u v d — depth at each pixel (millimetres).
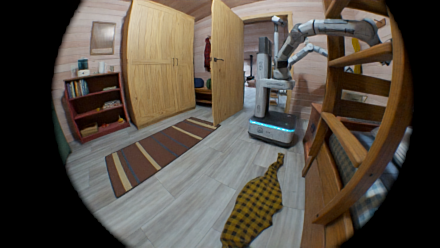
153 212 332
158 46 1359
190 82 2113
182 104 2000
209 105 2624
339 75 407
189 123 1608
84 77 594
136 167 627
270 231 292
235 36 1687
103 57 916
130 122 1441
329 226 122
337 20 250
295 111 1795
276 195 494
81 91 587
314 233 156
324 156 408
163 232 238
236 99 2027
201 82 2448
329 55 382
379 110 295
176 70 1760
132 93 1128
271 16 1581
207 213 412
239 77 2018
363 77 338
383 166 66
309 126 958
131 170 577
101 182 332
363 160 111
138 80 1189
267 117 1242
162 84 1565
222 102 1632
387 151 65
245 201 454
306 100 1656
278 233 271
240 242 216
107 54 966
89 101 797
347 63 240
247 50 7443
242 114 2041
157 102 1519
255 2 1617
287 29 4908
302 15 1306
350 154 160
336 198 139
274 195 496
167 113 1705
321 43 1297
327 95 430
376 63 607
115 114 1229
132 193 395
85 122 727
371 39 171
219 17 1248
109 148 718
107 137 885
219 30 1307
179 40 1680
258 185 570
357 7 233
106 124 1014
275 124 1053
